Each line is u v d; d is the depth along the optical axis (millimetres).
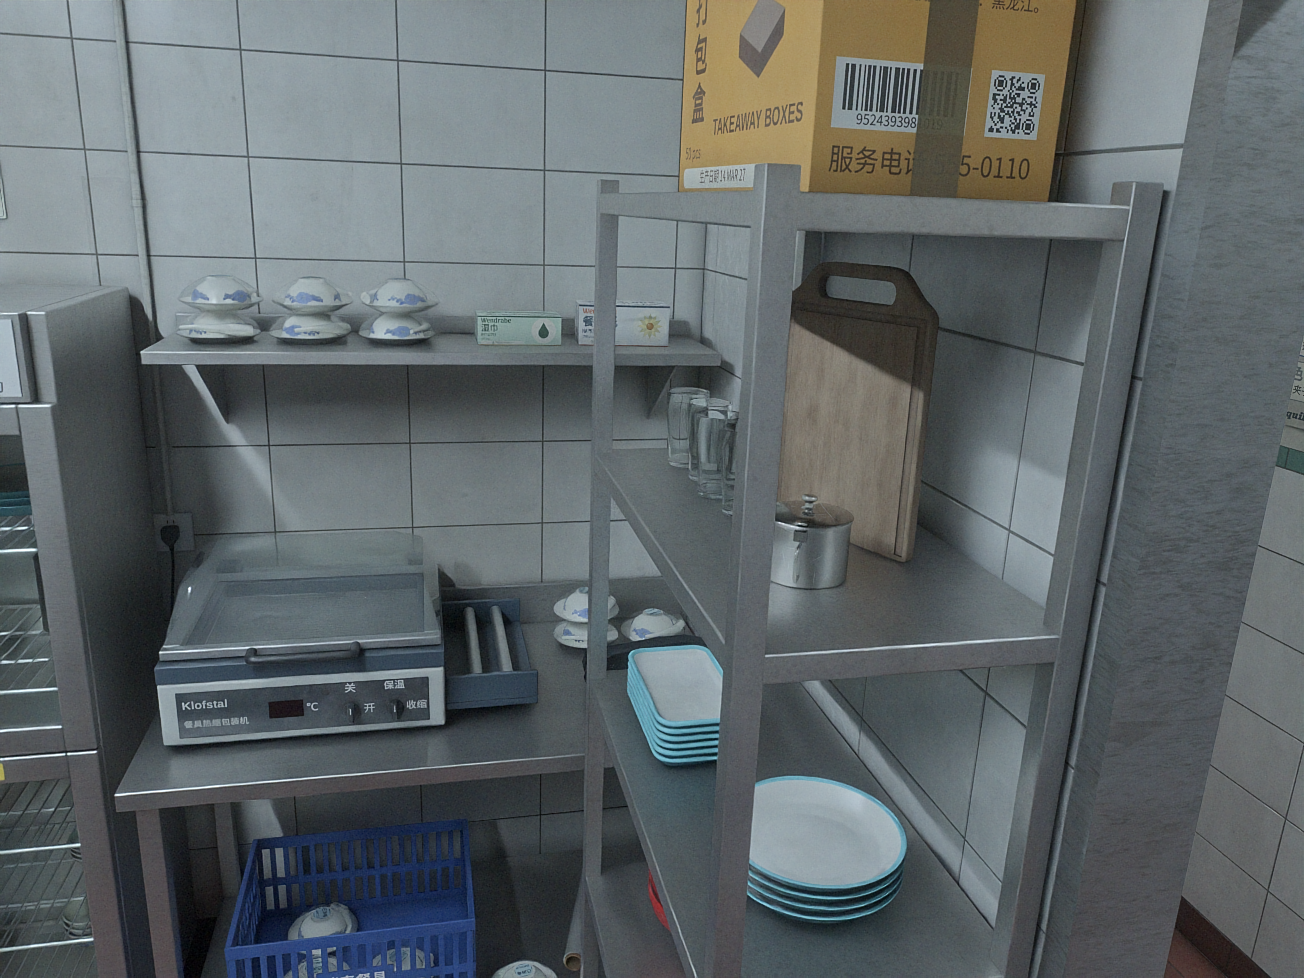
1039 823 1010
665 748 1423
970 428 1170
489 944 2245
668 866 1216
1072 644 955
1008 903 1048
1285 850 2320
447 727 1903
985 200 811
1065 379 995
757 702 895
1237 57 778
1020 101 892
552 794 2550
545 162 2116
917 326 1069
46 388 1576
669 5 2082
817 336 1188
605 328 1526
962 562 1142
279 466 2169
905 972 1061
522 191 2121
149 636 2065
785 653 890
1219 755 2508
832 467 1197
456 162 2076
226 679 1763
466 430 2238
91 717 1709
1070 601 941
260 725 1798
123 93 1893
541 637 2312
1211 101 798
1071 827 999
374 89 2003
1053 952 1034
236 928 1967
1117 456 923
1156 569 900
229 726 1786
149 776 1708
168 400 2081
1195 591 917
